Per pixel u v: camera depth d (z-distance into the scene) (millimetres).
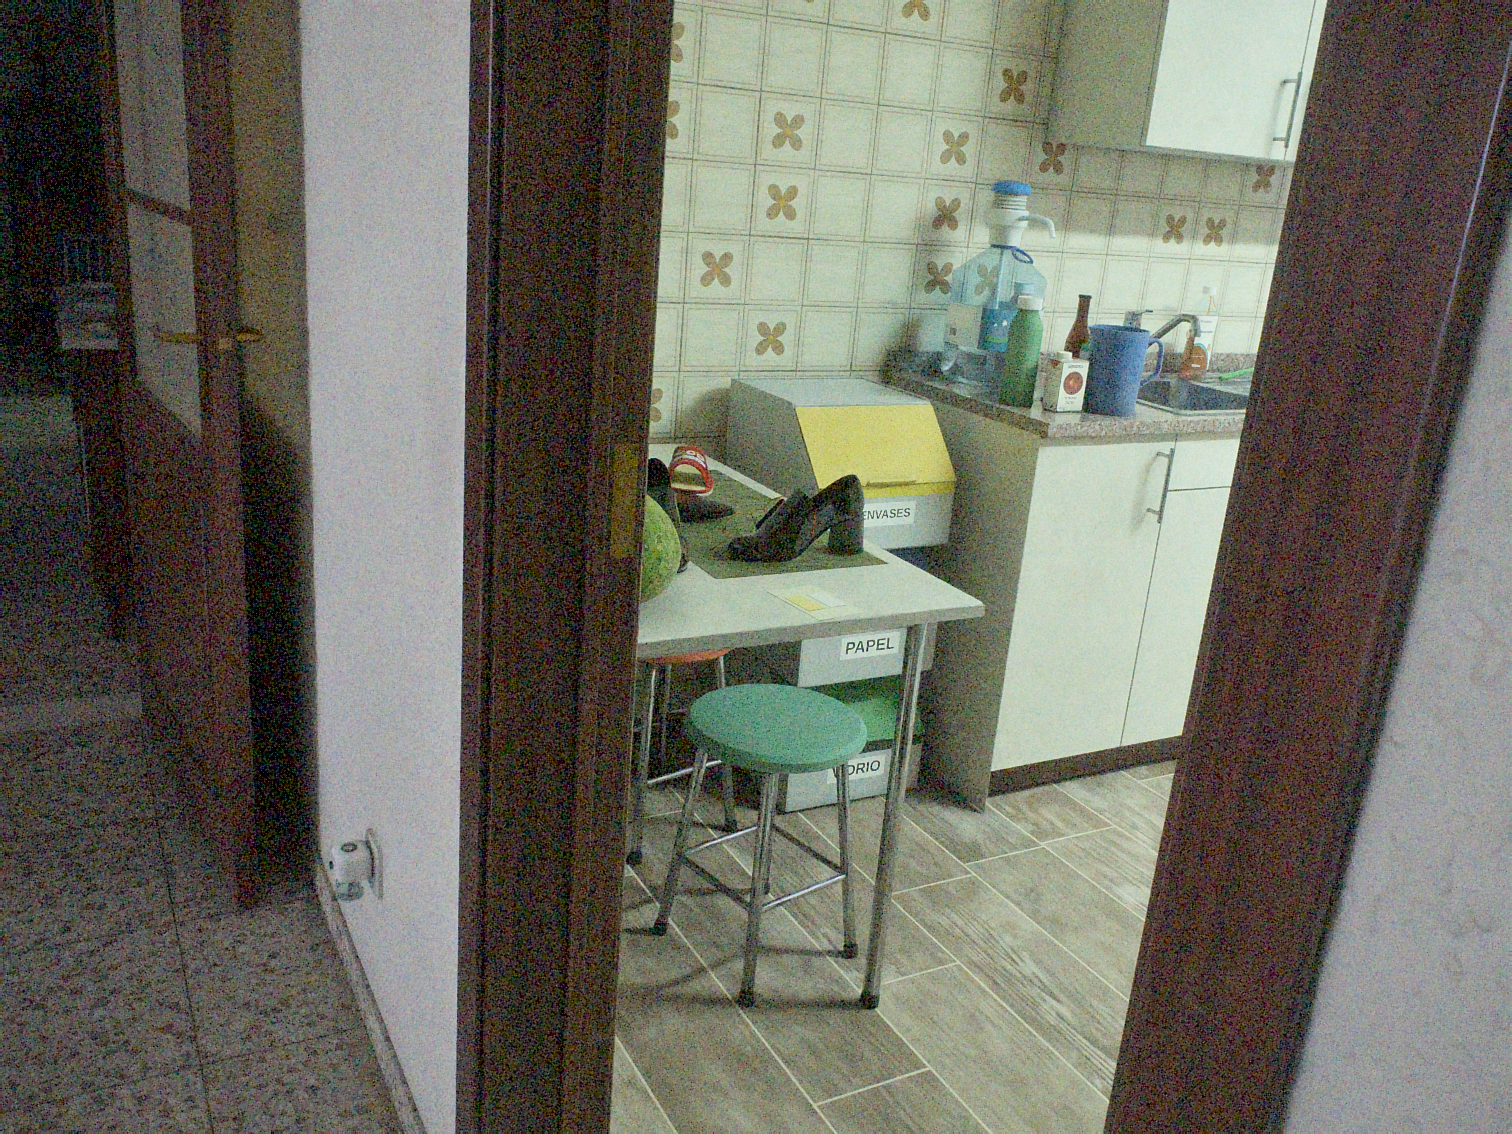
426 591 1518
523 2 1113
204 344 2023
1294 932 437
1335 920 438
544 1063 1475
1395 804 414
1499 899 386
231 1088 1883
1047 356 3304
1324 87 403
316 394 2056
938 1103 1977
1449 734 396
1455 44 365
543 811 1372
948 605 1922
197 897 2333
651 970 2237
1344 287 402
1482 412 380
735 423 2864
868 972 2167
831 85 2806
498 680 1299
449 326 1347
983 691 2859
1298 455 422
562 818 1386
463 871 1411
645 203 1221
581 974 1447
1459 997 400
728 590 1902
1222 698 457
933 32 2886
